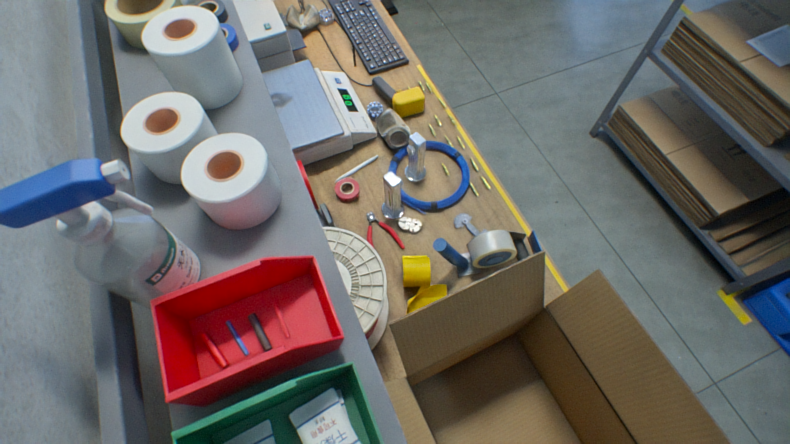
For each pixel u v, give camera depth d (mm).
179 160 495
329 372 378
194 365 418
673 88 1949
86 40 597
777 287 1599
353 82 1243
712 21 1492
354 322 448
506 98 2279
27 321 363
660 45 1666
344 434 380
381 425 400
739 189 1682
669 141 1800
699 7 2627
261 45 1110
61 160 514
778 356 1619
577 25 2560
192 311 435
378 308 731
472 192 1053
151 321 583
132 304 550
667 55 1633
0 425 301
